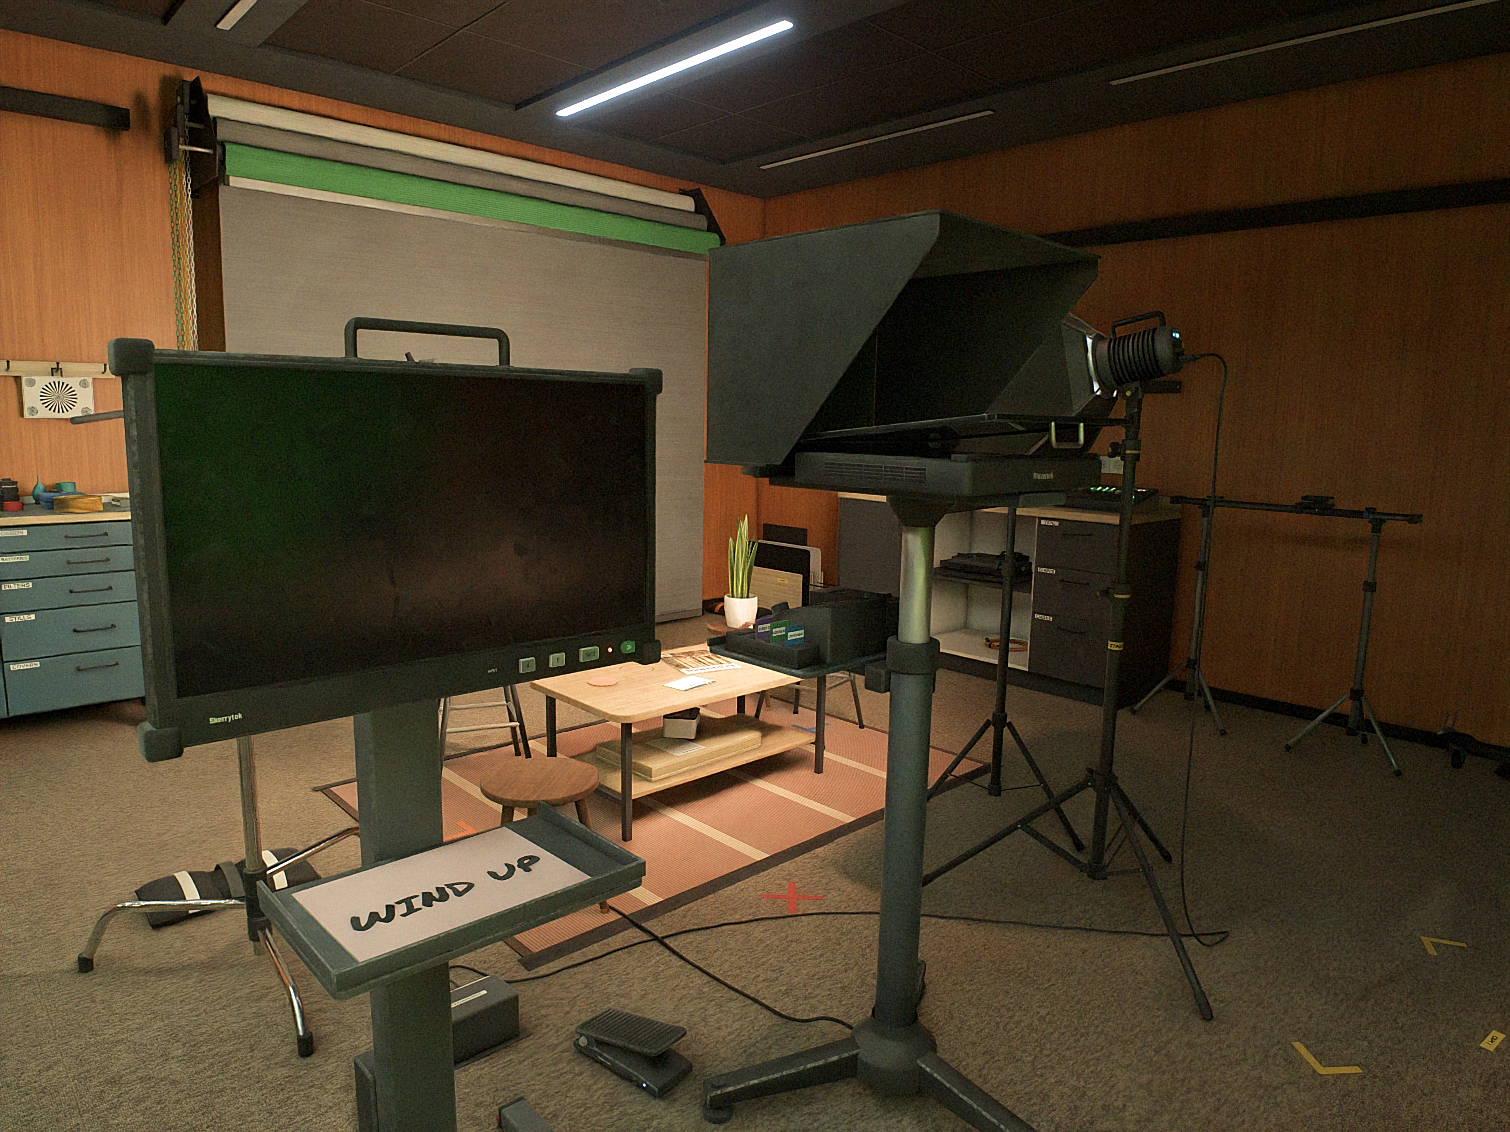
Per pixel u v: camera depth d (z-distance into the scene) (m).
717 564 6.536
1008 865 2.784
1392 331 3.865
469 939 0.952
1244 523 4.372
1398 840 2.971
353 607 0.946
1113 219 4.687
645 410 1.167
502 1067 1.860
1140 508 4.306
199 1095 1.742
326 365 0.898
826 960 2.272
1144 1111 1.765
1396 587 3.942
